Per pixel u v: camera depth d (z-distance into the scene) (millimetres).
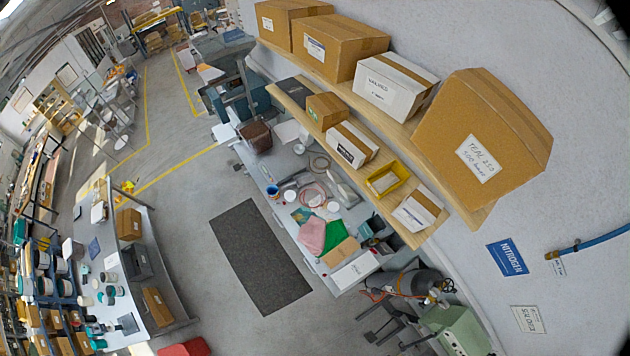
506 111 240
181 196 2357
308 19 554
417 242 720
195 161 2592
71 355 683
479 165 327
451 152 387
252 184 2413
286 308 1789
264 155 1515
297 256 2033
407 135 506
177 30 4603
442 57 430
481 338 601
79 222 1256
